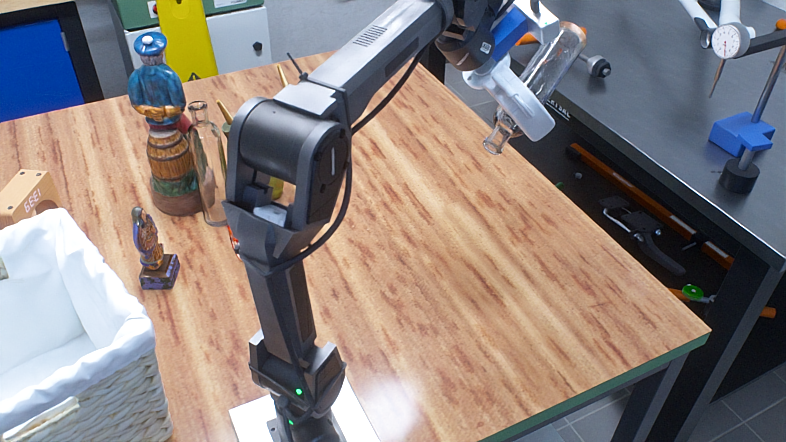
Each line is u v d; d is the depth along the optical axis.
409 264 1.037
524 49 1.516
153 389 0.738
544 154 2.204
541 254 1.057
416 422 0.823
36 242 0.801
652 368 0.923
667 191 1.225
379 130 1.326
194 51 1.723
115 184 1.185
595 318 0.955
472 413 0.834
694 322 0.951
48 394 0.618
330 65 0.568
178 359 0.893
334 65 0.568
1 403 0.602
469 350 0.910
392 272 1.023
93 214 1.121
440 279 1.012
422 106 1.398
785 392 1.776
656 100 1.348
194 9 1.659
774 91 1.384
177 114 1.015
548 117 0.778
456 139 1.304
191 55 1.727
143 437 0.760
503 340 0.923
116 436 0.732
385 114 1.372
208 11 2.017
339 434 0.788
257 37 2.128
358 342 0.919
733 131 1.190
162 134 1.026
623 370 0.886
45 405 0.621
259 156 0.524
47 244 0.802
